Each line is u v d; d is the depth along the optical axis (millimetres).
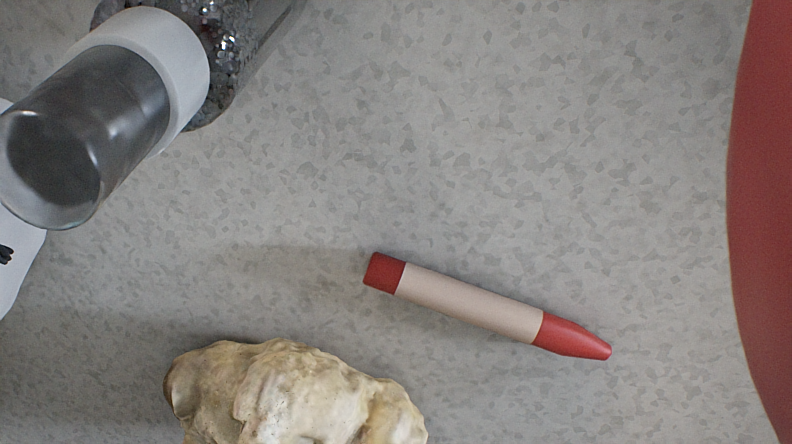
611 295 226
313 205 235
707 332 224
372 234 235
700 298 219
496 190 218
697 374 232
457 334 245
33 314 286
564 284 227
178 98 138
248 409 234
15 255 249
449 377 255
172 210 248
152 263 261
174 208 248
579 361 239
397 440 239
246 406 234
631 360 235
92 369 293
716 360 228
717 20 183
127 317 276
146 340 279
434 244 231
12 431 323
